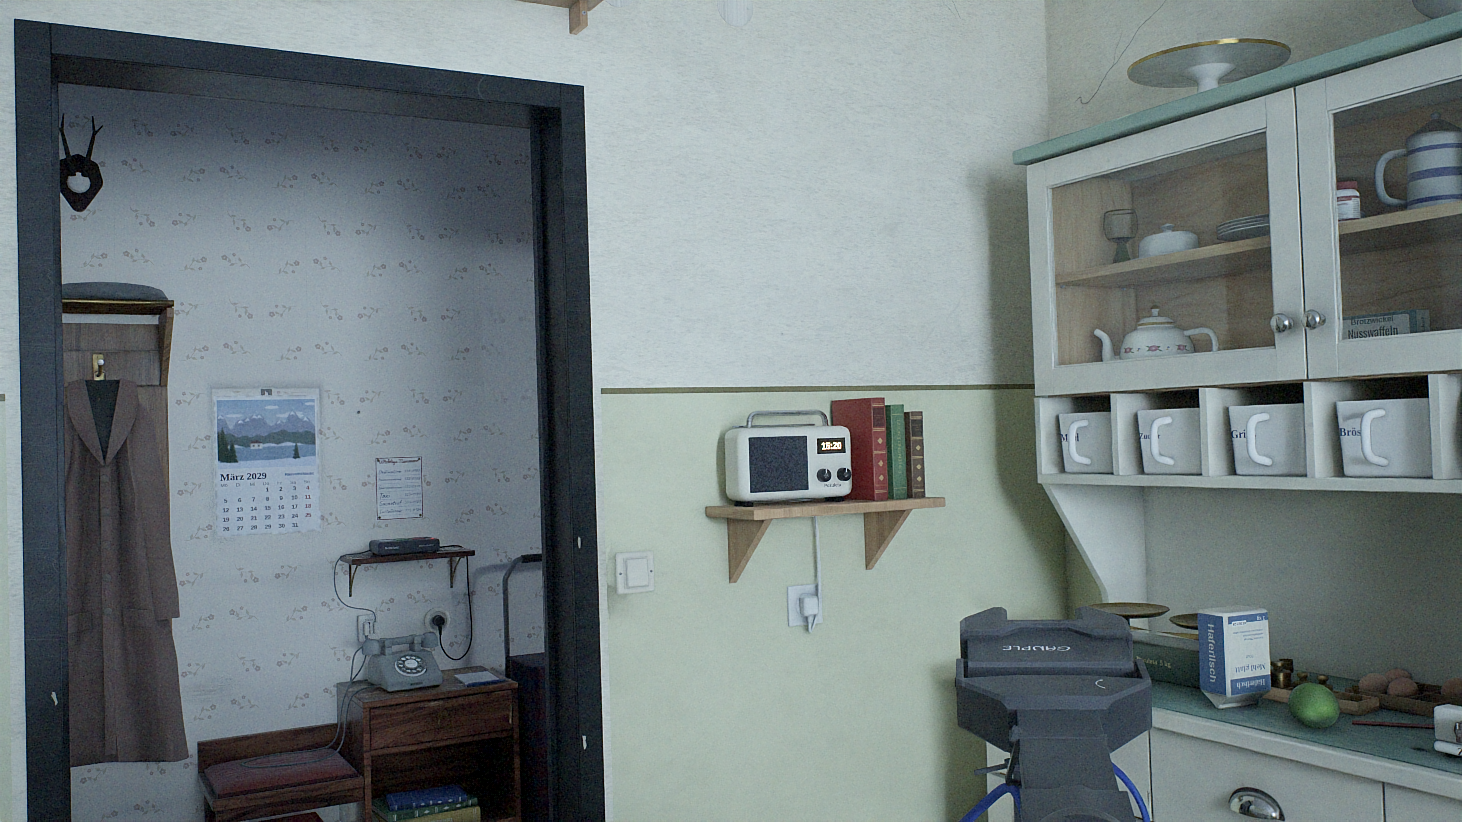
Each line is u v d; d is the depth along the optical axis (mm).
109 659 3370
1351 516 2325
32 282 1950
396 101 2312
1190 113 2268
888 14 2804
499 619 4113
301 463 3822
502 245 4168
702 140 2558
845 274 2719
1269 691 2174
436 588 4015
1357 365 1997
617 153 2463
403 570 3965
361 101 2304
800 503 2521
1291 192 2096
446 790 3753
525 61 2376
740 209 2596
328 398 3873
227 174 3754
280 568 3784
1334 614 2358
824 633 2655
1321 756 1851
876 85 2780
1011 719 639
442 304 4060
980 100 2927
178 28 2078
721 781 2521
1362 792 1816
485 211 4144
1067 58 2973
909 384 2793
